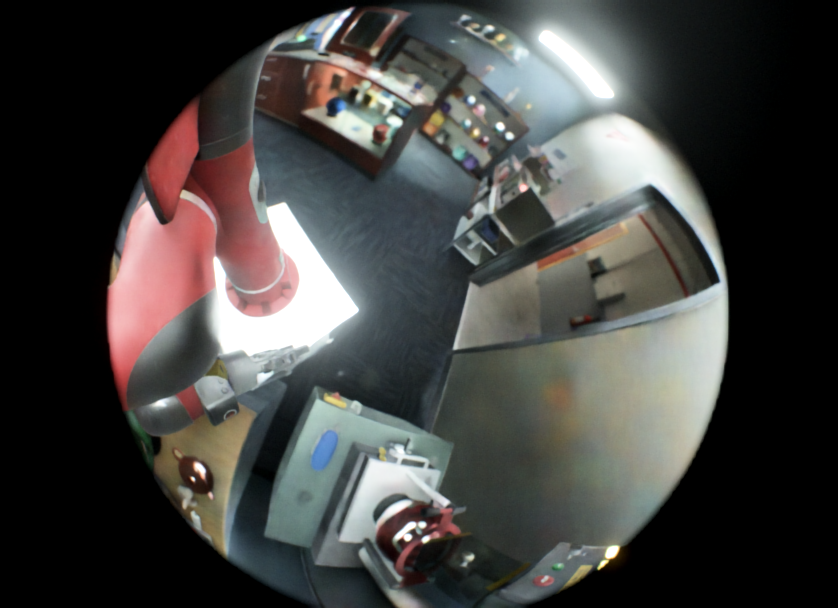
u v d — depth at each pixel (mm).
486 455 876
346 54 1254
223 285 338
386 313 1501
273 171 1185
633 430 382
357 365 1265
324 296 487
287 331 412
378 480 454
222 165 97
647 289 1640
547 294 3385
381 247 1639
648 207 696
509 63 1286
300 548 323
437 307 1829
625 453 359
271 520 324
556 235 1351
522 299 3006
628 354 548
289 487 420
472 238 2189
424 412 1454
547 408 769
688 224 296
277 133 1242
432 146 2876
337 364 1191
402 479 492
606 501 292
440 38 1134
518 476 669
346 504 413
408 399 1409
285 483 419
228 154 92
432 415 1425
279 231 448
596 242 2770
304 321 442
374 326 1415
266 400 466
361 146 1445
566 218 1266
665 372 358
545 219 1338
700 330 228
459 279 2138
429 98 2217
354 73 789
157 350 59
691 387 208
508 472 720
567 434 617
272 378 491
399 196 1959
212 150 74
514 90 1663
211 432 209
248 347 350
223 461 201
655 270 1558
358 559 319
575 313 2666
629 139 702
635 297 1800
